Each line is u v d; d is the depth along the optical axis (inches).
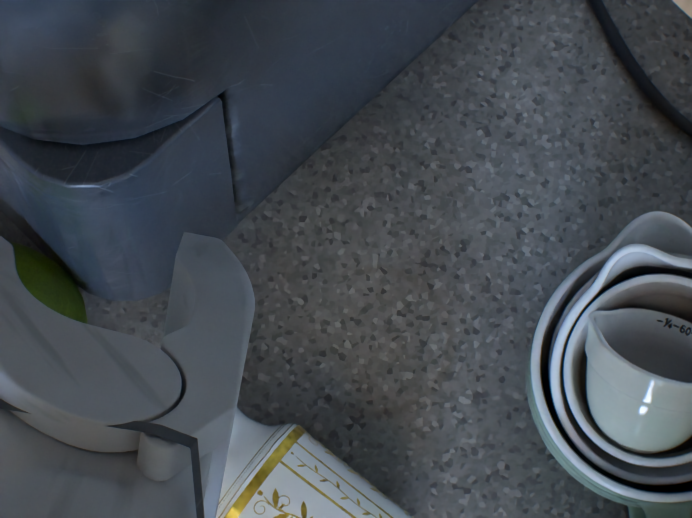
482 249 30.33
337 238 30.46
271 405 29.52
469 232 30.44
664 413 25.40
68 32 20.57
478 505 28.86
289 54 25.33
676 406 25.24
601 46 31.55
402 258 30.31
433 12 29.32
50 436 18.07
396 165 30.88
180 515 17.94
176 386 18.49
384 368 29.68
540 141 30.96
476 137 31.02
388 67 29.67
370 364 29.71
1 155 24.77
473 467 29.07
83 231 25.67
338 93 28.57
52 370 18.37
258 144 27.32
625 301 27.06
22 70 21.68
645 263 26.64
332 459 27.06
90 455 17.98
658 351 27.24
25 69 21.64
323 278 30.23
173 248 27.60
